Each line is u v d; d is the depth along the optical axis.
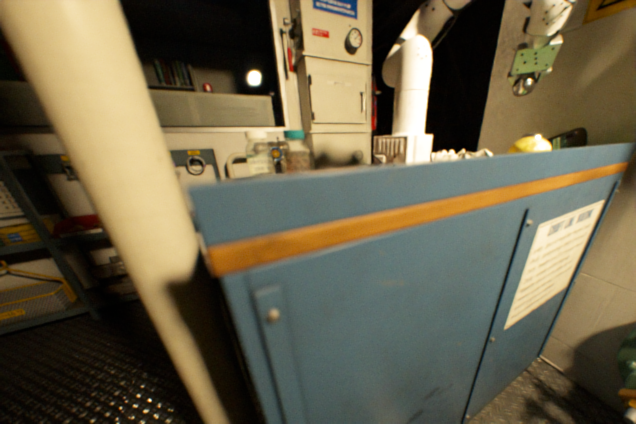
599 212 0.618
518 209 0.381
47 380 0.913
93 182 0.236
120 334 1.128
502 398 0.803
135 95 0.239
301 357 0.251
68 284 1.207
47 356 1.019
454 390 0.537
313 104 1.379
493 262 0.404
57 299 1.132
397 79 0.507
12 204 1.076
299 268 0.210
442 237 0.303
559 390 0.823
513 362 0.721
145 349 1.040
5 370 0.960
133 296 1.274
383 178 0.221
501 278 0.446
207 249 0.167
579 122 0.693
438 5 0.530
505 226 0.379
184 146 1.322
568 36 0.676
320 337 0.254
